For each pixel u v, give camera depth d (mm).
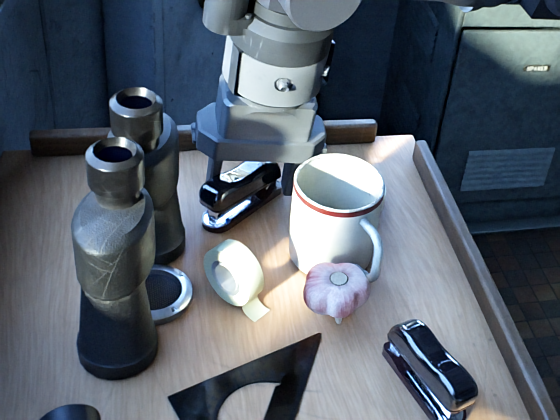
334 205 817
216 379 671
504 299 2082
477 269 784
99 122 1229
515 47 1918
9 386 639
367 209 729
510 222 2297
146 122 636
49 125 1076
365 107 2553
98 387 651
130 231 591
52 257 746
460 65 1904
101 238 581
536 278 2159
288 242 808
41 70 1021
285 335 720
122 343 639
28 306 700
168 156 673
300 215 741
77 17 1091
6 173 820
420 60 2094
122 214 603
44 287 718
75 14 1084
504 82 1975
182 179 854
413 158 935
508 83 1980
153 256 634
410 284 791
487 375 721
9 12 833
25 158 841
